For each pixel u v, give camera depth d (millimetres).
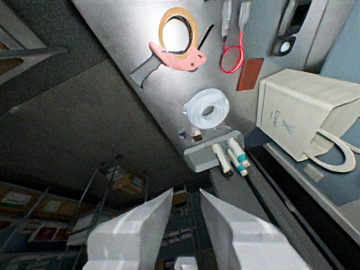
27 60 814
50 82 1036
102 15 259
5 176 1727
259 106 500
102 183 2305
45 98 1115
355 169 415
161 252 2569
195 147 612
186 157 644
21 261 1553
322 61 367
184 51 309
